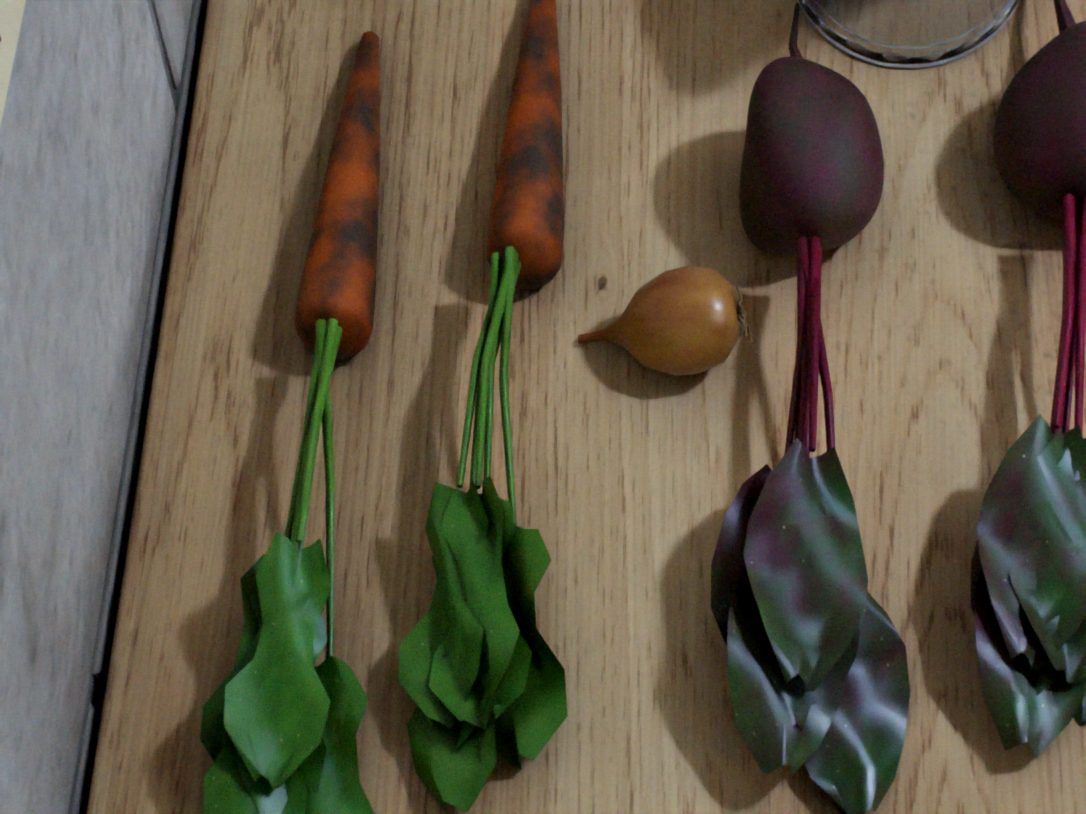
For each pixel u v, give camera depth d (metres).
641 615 0.894
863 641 0.870
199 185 1.001
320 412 0.899
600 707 0.878
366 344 0.947
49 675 0.842
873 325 0.945
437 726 0.868
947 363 0.934
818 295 0.911
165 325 0.970
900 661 0.867
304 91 1.020
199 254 0.985
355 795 0.863
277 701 0.858
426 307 0.965
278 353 0.960
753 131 0.930
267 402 0.950
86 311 0.880
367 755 0.877
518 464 0.928
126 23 0.930
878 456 0.918
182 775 0.879
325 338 0.921
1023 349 0.934
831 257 0.961
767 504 0.865
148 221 0.968
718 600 0.869
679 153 0.990
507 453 0.902
